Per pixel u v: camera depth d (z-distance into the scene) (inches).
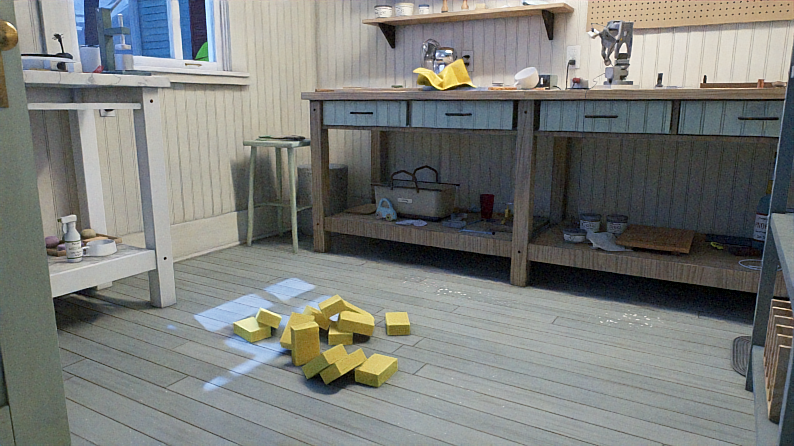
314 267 110.94
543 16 110.57
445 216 117.46
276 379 65.93
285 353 72.80
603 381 65.68
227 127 123.52
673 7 103.10
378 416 58.21
